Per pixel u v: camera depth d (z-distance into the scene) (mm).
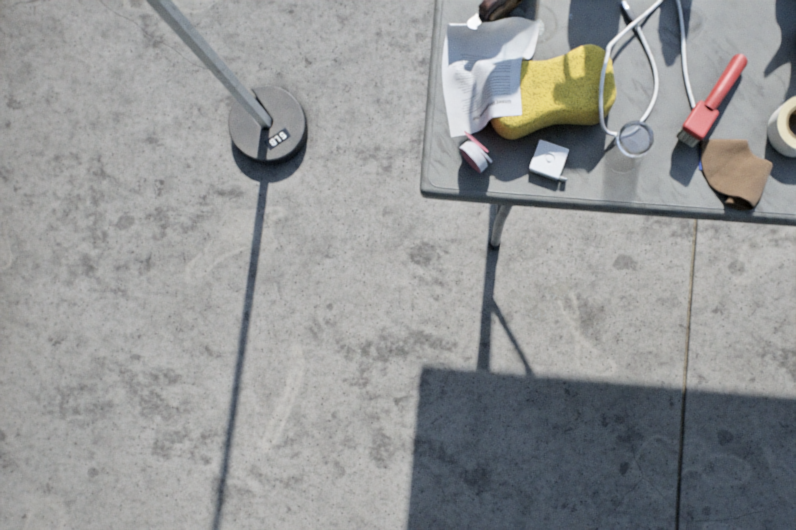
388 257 1808
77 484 1778
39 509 1774
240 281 1805
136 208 1815
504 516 1773
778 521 1772
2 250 1809
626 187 1064
